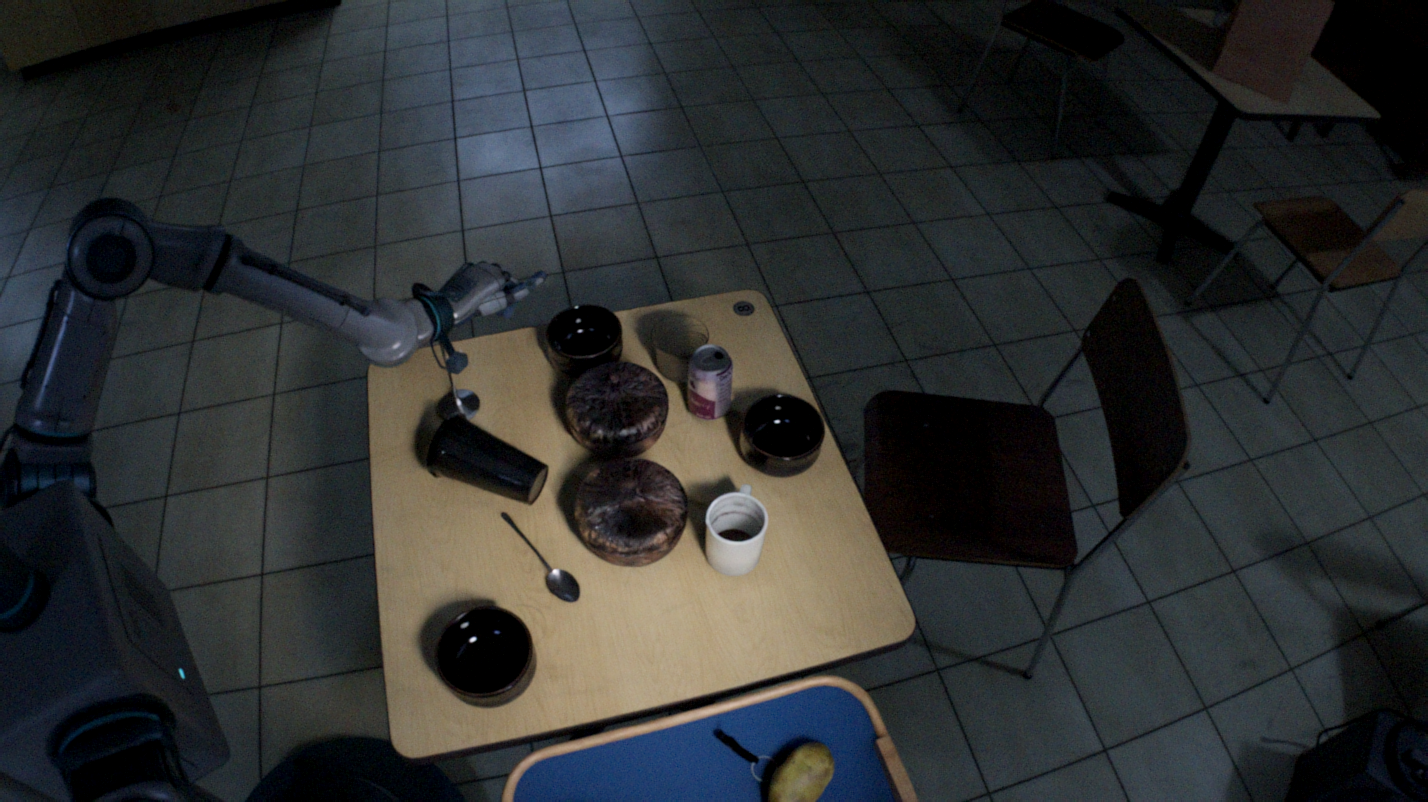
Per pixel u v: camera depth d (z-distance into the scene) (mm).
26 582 614
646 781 942
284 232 2741
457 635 1022
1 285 2576
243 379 2308
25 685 585
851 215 2846
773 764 959
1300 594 1934
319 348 2392
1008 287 2642
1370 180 3300
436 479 1223
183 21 3688
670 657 1060
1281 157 3336
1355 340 2572
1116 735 1713
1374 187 3263
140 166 3034
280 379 2312
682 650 1067
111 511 2000
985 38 3834
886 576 1142
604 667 1049
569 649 1062
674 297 2557
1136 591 1947
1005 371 2405
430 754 964
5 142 3230
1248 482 2166
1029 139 3238
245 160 3035
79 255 706
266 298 859
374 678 1765
